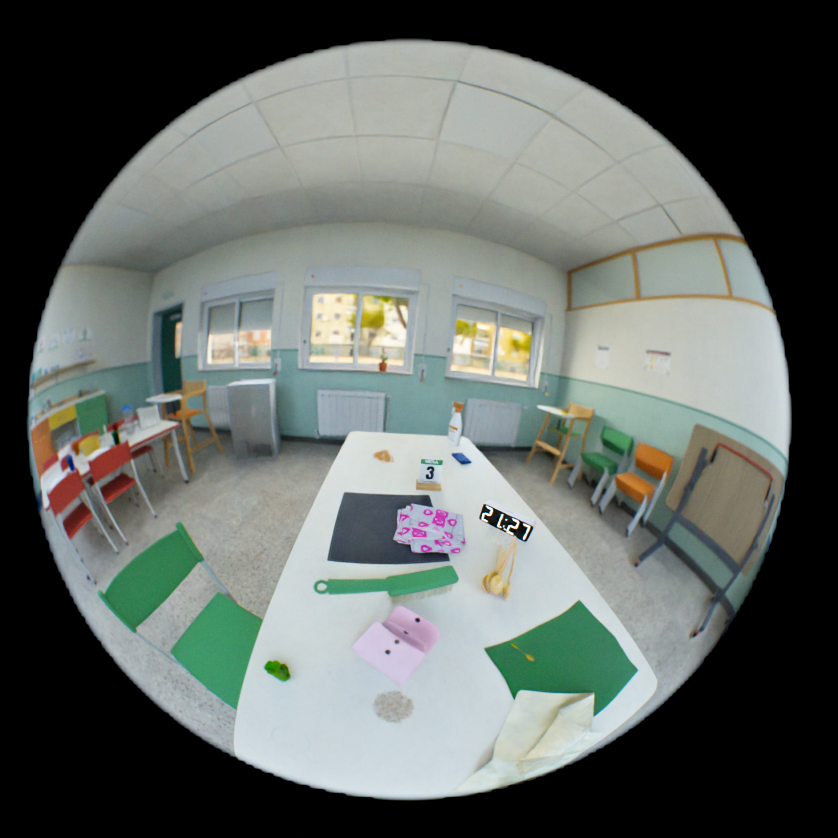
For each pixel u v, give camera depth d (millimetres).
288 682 137
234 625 312
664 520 889
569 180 678
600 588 719
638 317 1241
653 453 1073
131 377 1584
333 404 2374
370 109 353
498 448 2853
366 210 1643
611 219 841
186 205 632
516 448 2885
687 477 663
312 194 1248
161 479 1172
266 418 1894
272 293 2117
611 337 1659
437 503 718
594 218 962
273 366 2292
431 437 1379
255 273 1907
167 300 1708
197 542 811
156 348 1973
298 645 216
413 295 2340
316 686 147
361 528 566
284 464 1994
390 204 1539
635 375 1394
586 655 155
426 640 261
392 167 990
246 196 974
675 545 675
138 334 1558
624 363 1524
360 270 2076
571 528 1305
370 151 786
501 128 421
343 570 416
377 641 234
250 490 1476
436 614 325
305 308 2220
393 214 1726
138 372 1732
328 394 2337
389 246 2009
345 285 2148
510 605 332
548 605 310
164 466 1362
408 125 523
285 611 278
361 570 425
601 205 753
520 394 2665
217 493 1312
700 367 635
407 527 565
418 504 705
